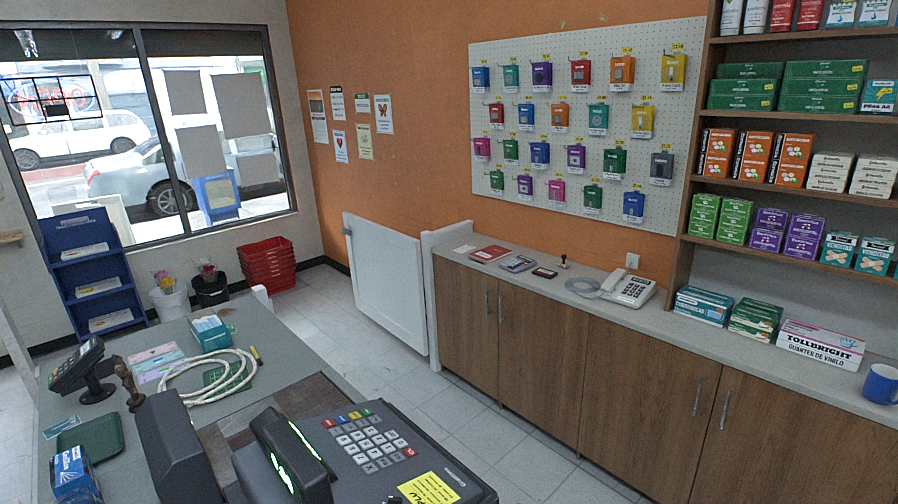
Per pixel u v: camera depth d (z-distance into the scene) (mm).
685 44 1588
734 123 1548
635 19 1707
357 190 3775
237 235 4036
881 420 1156
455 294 2499
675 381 1613
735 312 1557
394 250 2788
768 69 1332
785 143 1315
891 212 1289
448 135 2717
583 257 2219
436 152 2849
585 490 1984
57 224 3084
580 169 2049
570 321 1917
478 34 2317
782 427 1367
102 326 3237
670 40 1622
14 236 2886
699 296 1666
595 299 1871
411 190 3176
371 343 3225
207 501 913
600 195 2024
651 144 1789
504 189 2475
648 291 1825
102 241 3308
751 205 1438
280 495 739
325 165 4102
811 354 1408
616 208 1990
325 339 3302
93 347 1236
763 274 1613
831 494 1304
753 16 1281
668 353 1604
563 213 2236
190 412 1219
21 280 3029
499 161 2444
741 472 1511
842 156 1226
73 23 2924
